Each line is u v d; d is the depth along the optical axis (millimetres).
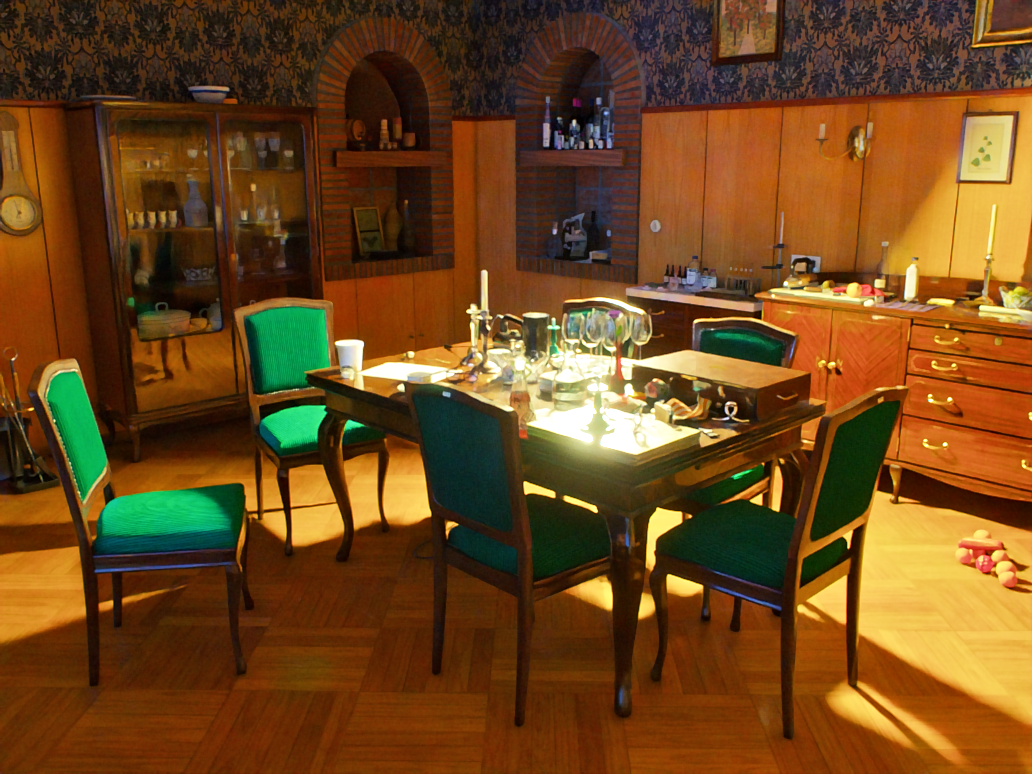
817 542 2412
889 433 2524
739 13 4951
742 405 2807
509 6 6176
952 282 4326
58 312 4847
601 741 2494
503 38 6268
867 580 3441
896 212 4508
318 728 2555
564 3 5826
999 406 3793
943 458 4000
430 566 3577
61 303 4849
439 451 2555
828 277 4778
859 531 2633
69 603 3281
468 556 2656
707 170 5252
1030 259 4105
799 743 2480
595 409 2556
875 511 4116
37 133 4627
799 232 4903
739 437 2672
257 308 3898
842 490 2400
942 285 4362
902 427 4112
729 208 5190
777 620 3146
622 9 5509
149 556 2687
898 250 4533
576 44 5767
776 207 4982
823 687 2744
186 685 2765
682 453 2476
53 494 4360
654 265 5644
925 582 3422
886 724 2561
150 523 2734
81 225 4782
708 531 2654
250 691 2734
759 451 2859
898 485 4194
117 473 4653
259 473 3966
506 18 6215
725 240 5245
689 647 2974
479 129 6569
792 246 4947
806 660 2893
